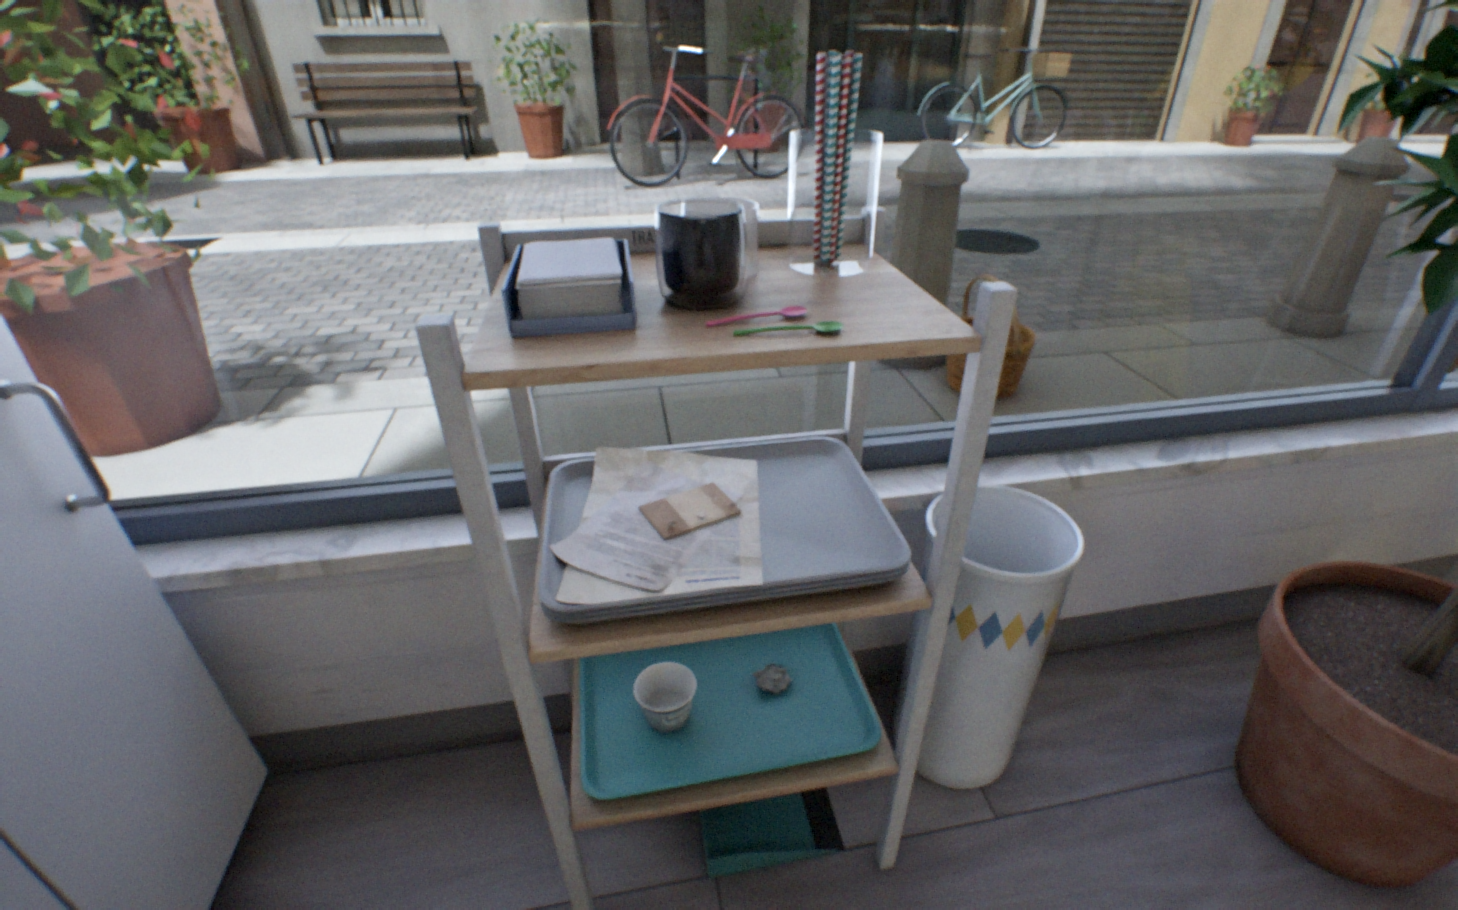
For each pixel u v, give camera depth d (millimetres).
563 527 820
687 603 705
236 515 987
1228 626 1471
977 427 634
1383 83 754
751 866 1032
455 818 1102
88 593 756
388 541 996
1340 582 1129
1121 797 1136
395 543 992
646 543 795
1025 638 962
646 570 754
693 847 1066
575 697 995
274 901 988
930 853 1058
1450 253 755
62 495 734
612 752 914
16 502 676
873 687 1336
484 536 593
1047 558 1053
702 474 917
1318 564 1107
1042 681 1347
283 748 1162
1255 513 1333
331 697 1124
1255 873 1026
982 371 603
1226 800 1129
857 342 572
